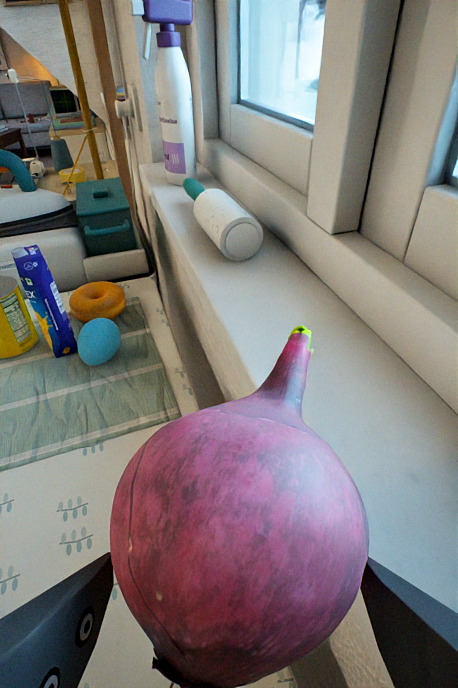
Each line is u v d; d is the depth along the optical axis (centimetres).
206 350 61.4
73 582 9.1
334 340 30.6
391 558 17.9
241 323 32.7
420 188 27.2
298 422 11.1
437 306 25.3
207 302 36.8
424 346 25.8
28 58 520.6
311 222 37.1
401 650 8.3
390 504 19.9
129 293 70.6
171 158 60.1
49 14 167.6
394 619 8.6
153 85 66.6
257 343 30.6
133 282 73.7
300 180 43.6
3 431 46.4
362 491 20.6
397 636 8.4
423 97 25.0
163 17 49.5
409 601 8.2
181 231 48.0
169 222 50.5
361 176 31.6
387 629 8.8
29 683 7.0
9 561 34.8
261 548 7.6
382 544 18.4
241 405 11.2
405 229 29.5
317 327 32.0
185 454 9.1
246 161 54.6
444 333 23.9
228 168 57.4
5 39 500.4
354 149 29.9
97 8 80.9
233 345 30.7
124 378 53.1
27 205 72.0
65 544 35.9
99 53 85.8
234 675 8.3
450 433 23.3
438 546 18.2
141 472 9.6
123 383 52.4
